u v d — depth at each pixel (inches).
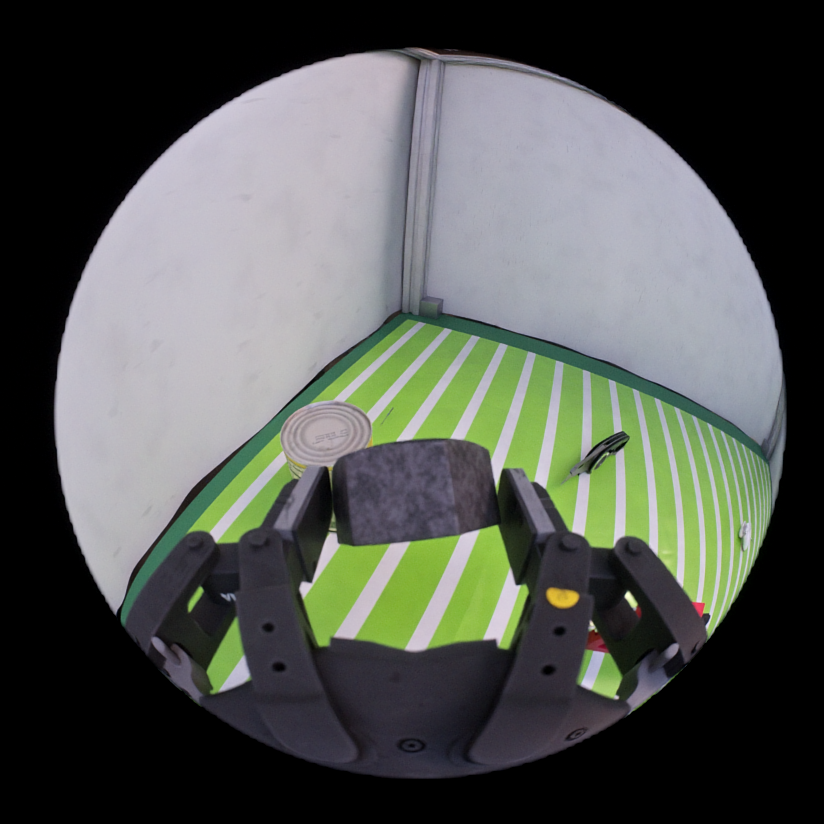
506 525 3.97
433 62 9.90
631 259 17.97
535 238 20.48
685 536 10.98
